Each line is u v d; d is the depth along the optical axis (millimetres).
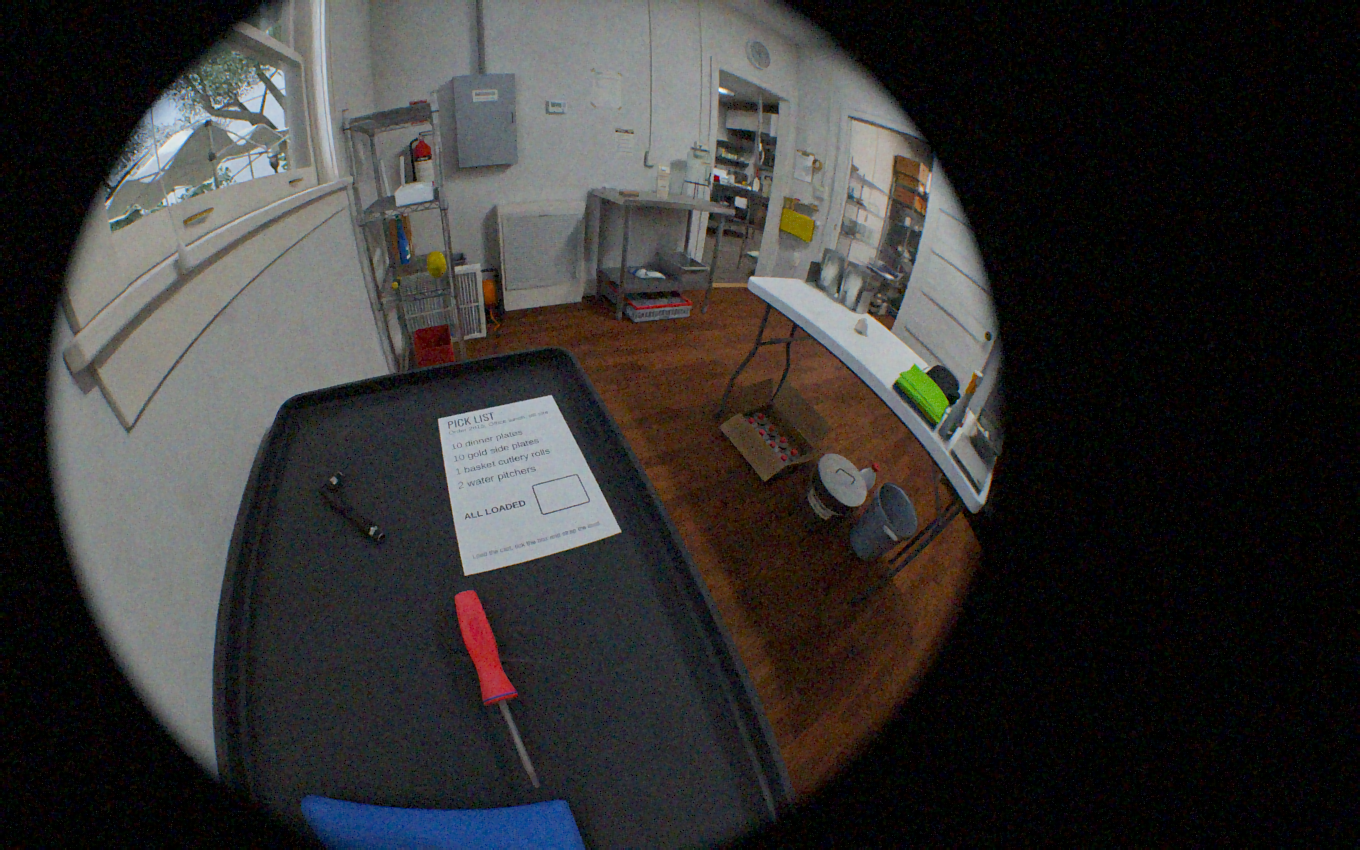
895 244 2962
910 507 815
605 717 192
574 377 488
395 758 163
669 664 218
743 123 4510
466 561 299
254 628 227
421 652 235
